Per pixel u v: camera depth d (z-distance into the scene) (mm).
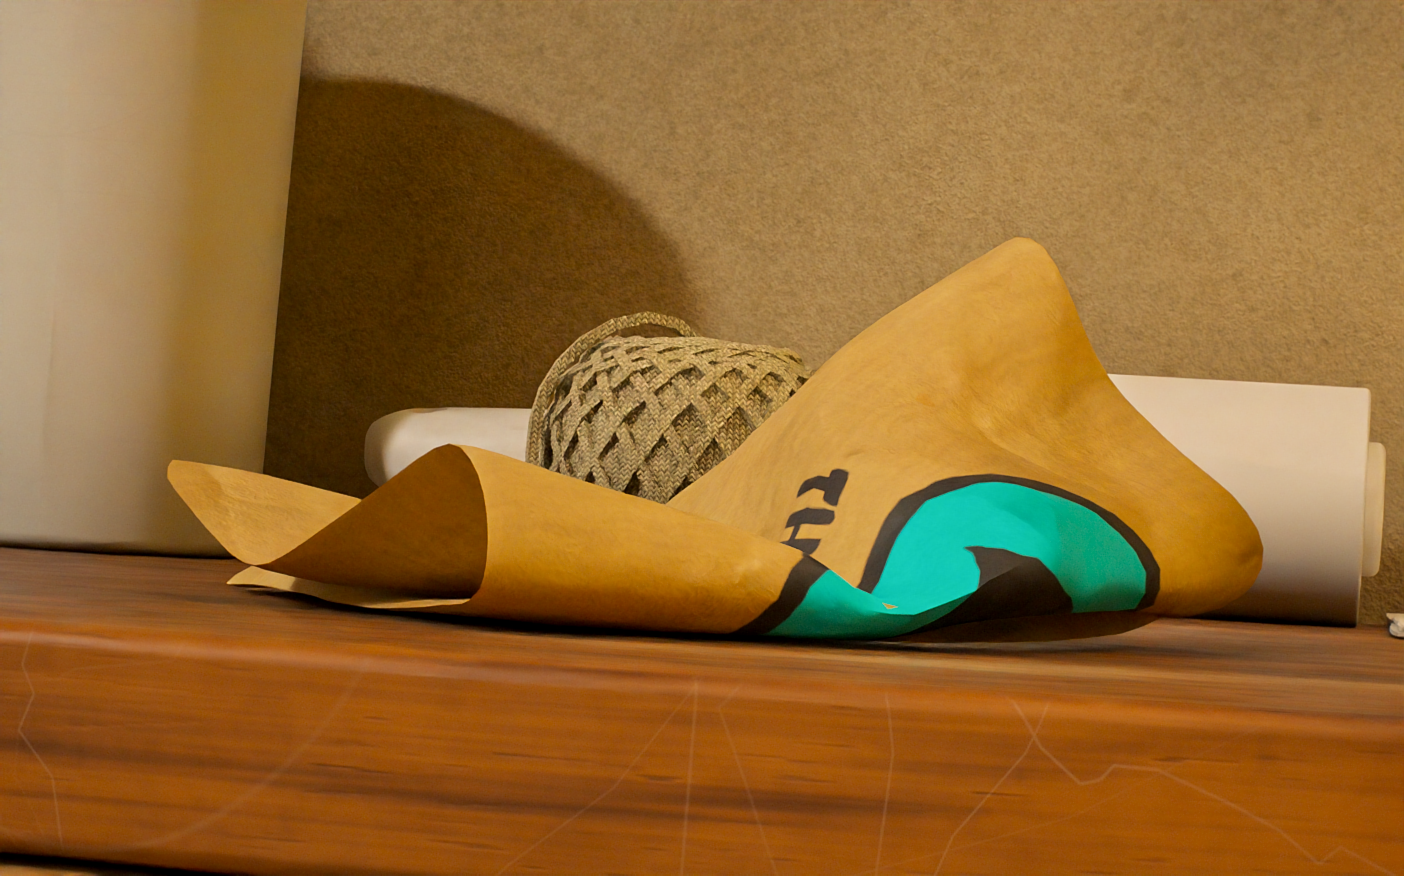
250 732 412
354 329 867
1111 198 831
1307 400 755
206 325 757
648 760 402
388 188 867
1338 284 820
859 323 842
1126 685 428
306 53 872
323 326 869
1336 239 820
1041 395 562
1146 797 391
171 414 752
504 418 790
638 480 661
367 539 495
